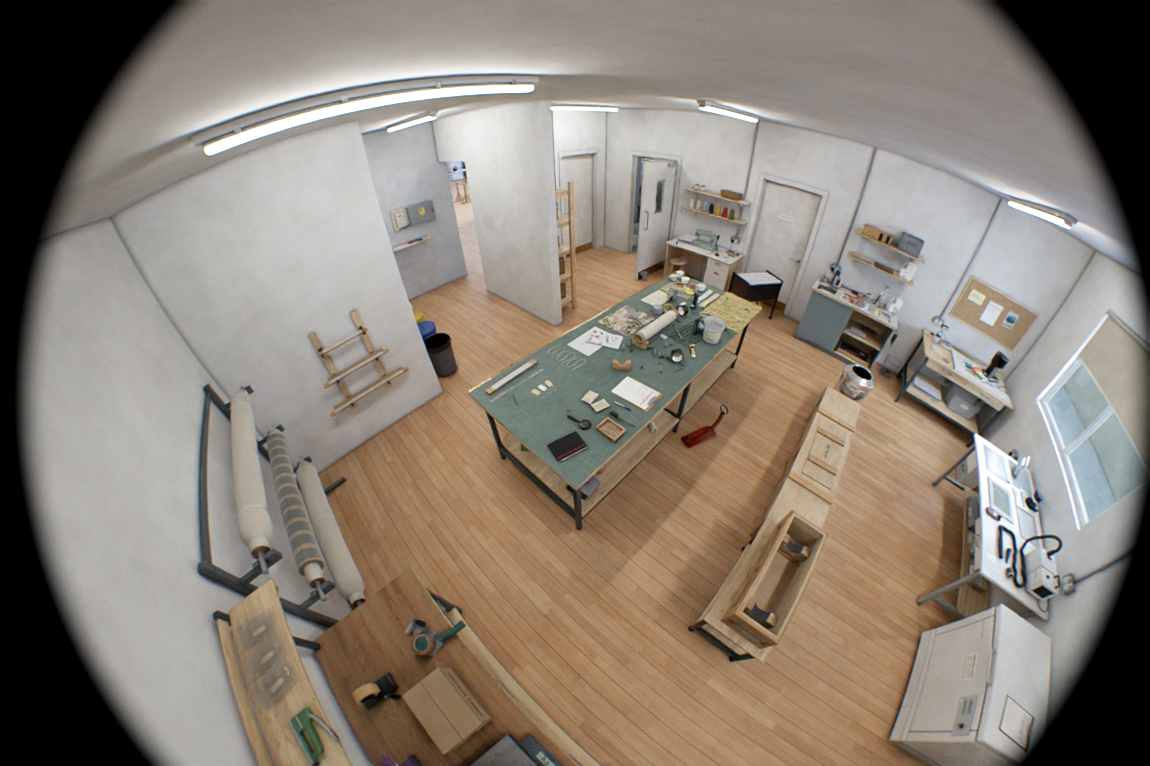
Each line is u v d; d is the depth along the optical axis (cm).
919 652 155.5
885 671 157.2
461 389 384.4
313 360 246.1
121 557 46.3
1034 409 201.0
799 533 188.6
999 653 89.8
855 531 244.9
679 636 201.7
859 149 295.1
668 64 96.0
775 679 171.6
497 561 244.0
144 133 30.5
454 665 122.6
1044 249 178.8
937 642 144.9
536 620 212.3
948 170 207.1
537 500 284.0
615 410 237.2
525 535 260.6
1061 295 179.7
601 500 265.2
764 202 437.3
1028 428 202.7
